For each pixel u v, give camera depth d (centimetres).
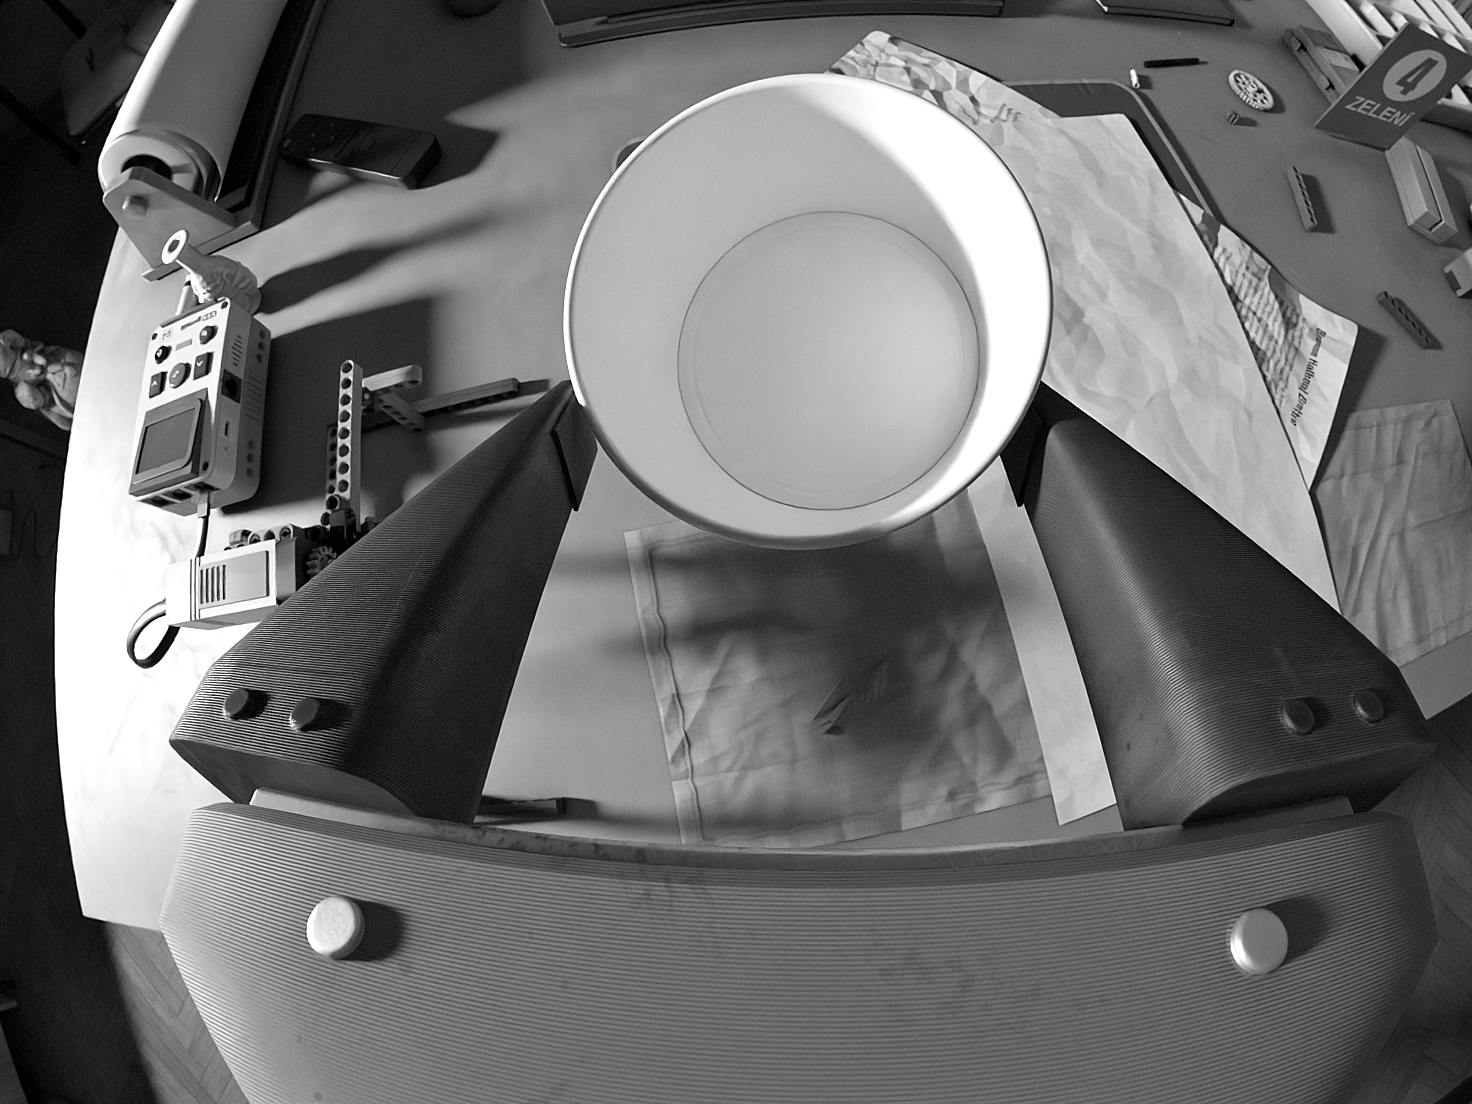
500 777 29.1
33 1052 85.0
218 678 7.0
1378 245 32.8
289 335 34.9
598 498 31.6
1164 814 6.2
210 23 30.3
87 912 27.9
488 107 37.6
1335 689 5.6
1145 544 7.8
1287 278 32.4
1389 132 32.0
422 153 35.0
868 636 29.5
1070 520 9.4
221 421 28.8
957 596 29.7
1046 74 36.2
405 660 7.2
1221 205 33.6
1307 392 30.6
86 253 132.5
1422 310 31.7
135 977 91.4
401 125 38.0
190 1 29.7
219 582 20.4
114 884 28.3
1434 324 31.4
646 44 38.0
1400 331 31.4
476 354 33.6
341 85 39.7
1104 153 34.0
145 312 36.6
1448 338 31.1
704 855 6.2
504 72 38.3
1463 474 29.0
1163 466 30.0
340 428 25.4
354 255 35.7
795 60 37.0
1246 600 6.8
